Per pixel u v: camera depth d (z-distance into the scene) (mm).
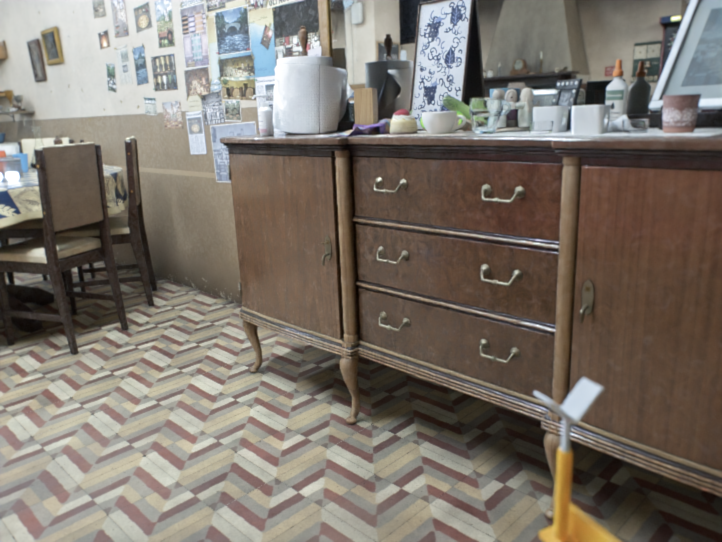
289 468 1757
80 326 3056
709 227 1104
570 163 1273
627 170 1189
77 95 4269
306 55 2097
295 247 1996
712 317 1132
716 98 1283
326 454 1821
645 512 1507
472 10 1849
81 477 1755
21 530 1537
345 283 1870
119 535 1503
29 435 2004
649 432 1267
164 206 3693
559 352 1387
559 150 1271
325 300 1950
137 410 2146
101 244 2874
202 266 3515
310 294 1994
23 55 4859
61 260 2655
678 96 1205
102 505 1623
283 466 1769
